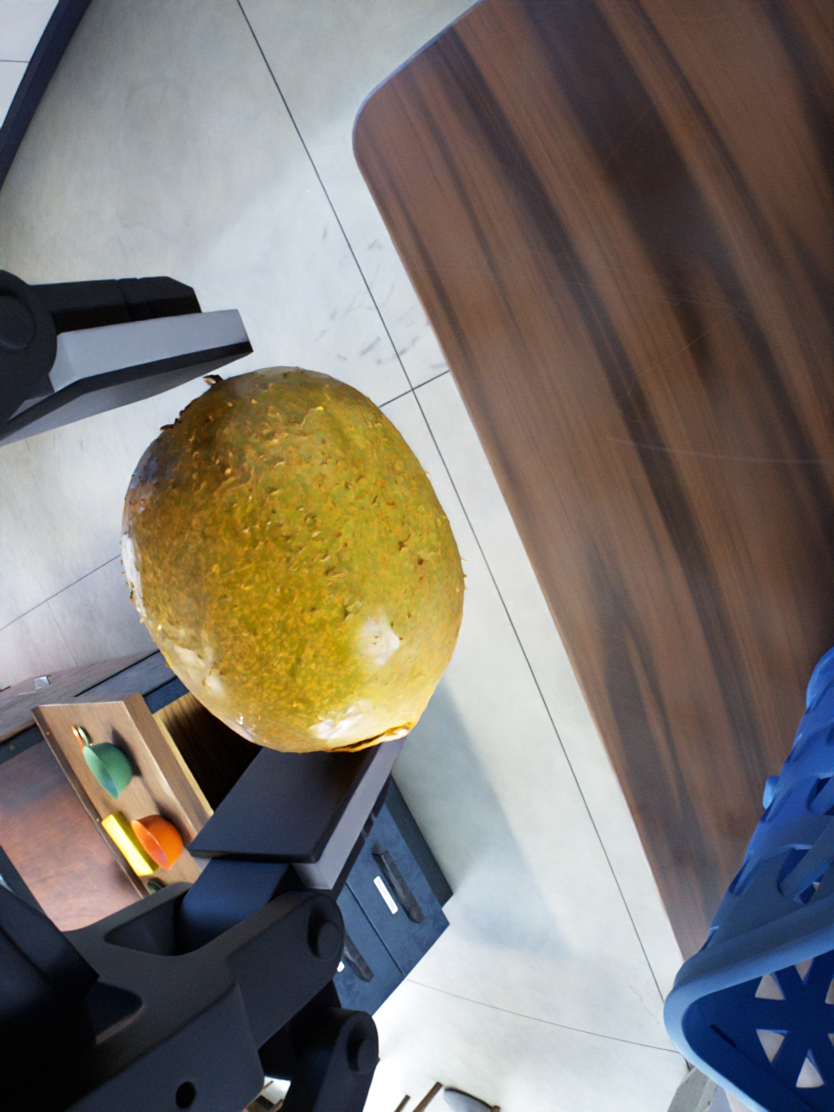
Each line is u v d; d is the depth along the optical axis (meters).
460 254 0.189
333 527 0.072
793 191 0.130
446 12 0.832
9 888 1.358
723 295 0.150
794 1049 0.097
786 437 0.154
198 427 0.075
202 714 1.837
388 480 0.079
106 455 1.928
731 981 0.080
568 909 1.419
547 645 1.176
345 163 1.045
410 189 0.190
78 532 2.283
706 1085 1.133
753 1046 0.095
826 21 0.109
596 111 0.149
